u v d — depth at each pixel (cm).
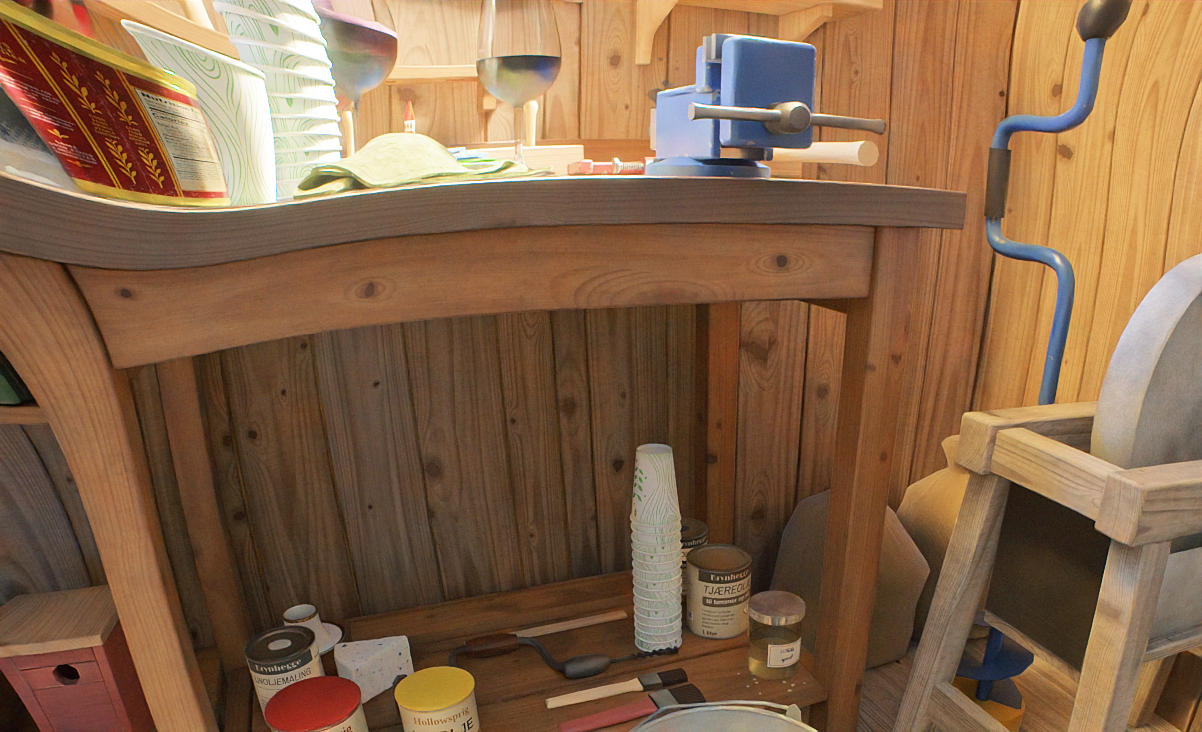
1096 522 80.6
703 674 128.7
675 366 148.8
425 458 137.3
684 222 79.5
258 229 62.6
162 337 66.0
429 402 133.3
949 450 159.3
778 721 105.3
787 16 122.2
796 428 166.5
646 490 120.1
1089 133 134.7
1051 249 112.4
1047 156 145.9
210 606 123.4
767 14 123.7
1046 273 155.4
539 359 137.9
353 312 73.6
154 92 58.4
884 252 93.6
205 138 61.0
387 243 71.9
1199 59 114.6
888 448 107.4
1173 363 83.4
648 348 145.1
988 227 121.5
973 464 95.1
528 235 77.3
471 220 70.9
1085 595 89.7
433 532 144.1
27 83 57.7
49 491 111.1
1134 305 138.4
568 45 114.1
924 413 178.8
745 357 154.2
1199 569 97.4
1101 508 79.7
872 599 119.2
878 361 100.4
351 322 74.0
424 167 71.4
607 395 145.9
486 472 143.1
